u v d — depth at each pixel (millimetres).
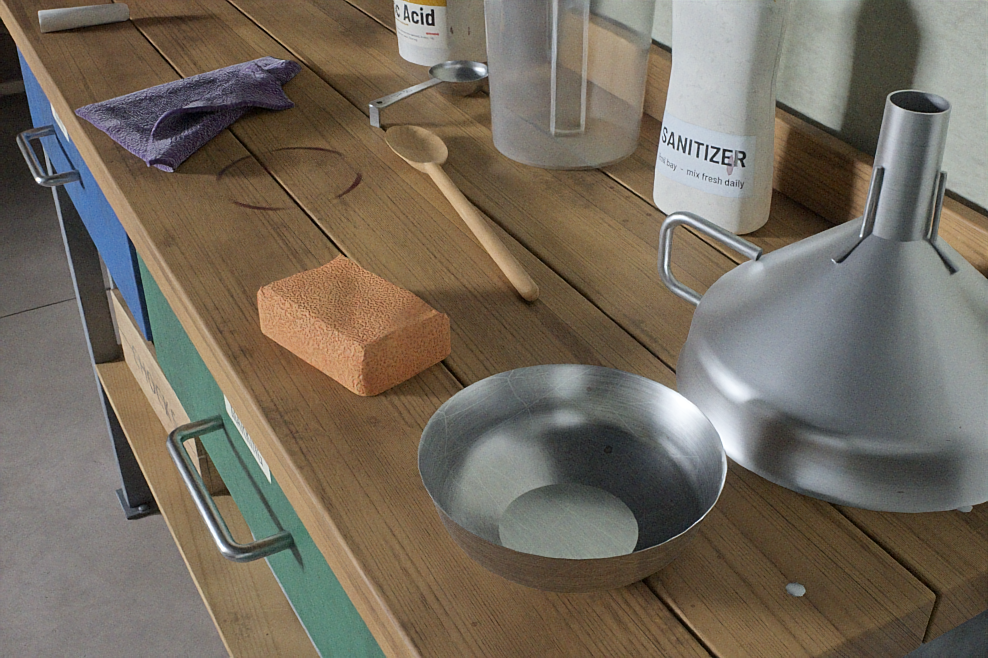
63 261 2603
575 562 506
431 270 821
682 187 862
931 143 593
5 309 2430
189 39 1244
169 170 955
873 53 835
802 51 901
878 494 605
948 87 781
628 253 841
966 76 765
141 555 1811
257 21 1293
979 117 765
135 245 926
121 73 1159
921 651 660
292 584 772
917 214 615
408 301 724
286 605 1324
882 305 615
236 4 1348
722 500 615
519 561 515
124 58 1197
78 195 1245
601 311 780
